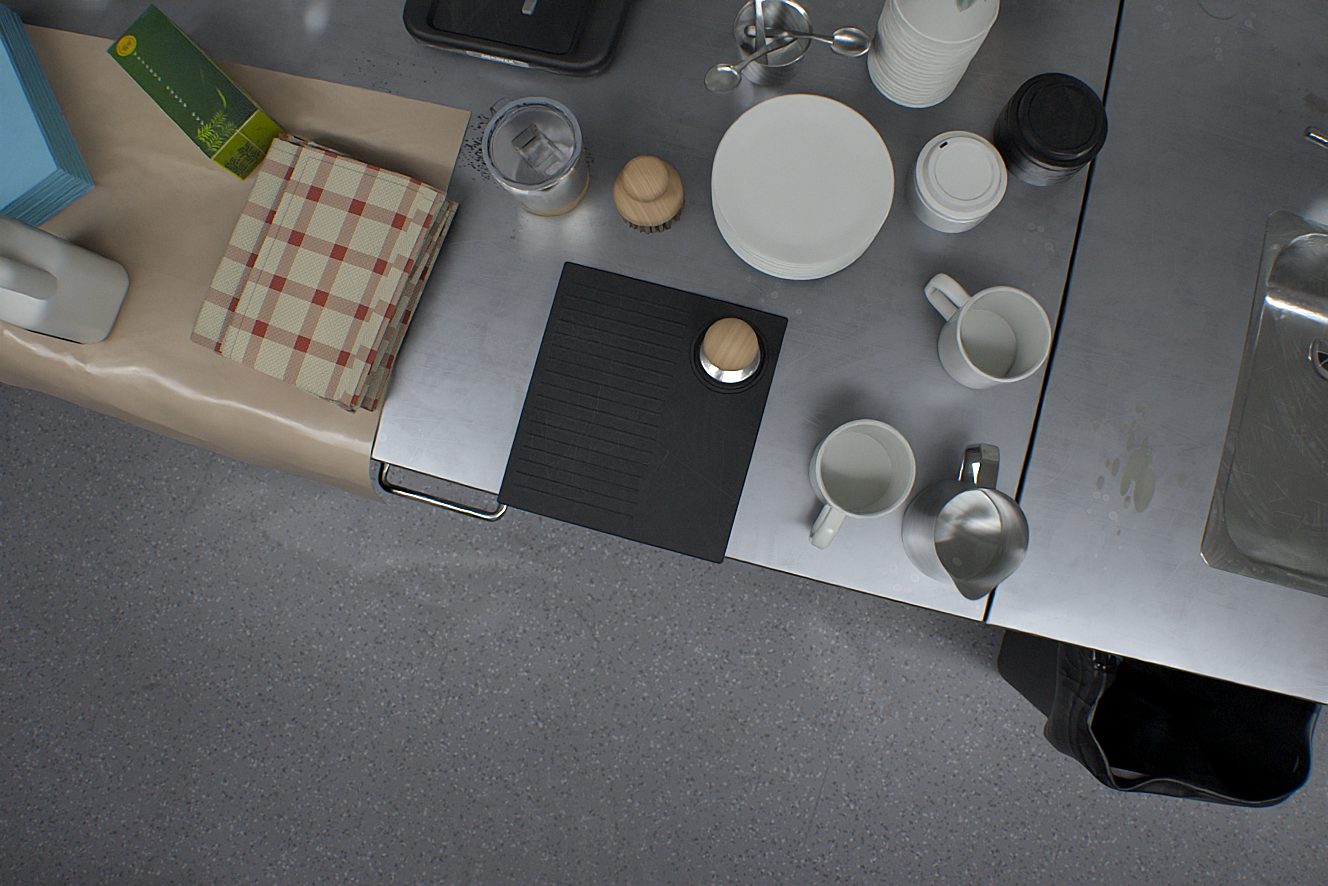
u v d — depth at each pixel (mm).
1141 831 1809
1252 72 997
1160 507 968
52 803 1871
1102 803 1815
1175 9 1004
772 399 987
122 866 1858
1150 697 1725
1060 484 973
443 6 983
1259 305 978
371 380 974
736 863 1829
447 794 1853
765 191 932
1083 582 966
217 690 1879
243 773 1866
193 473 1910
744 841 1831
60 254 890
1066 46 1004
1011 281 988
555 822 1844
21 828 1869
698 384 984
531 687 1863
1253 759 1356
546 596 1874
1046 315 985
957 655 1845
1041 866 1810
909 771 1832
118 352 1006
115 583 1899
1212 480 968
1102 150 995
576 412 985
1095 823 1813
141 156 1023
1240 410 971
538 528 1884
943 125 1002
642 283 992
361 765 1861
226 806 1862
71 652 1892
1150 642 959
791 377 988
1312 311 1118
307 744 1867
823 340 990
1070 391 979
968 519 971
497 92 1017
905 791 1829
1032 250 990
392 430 995
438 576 1883
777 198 933
